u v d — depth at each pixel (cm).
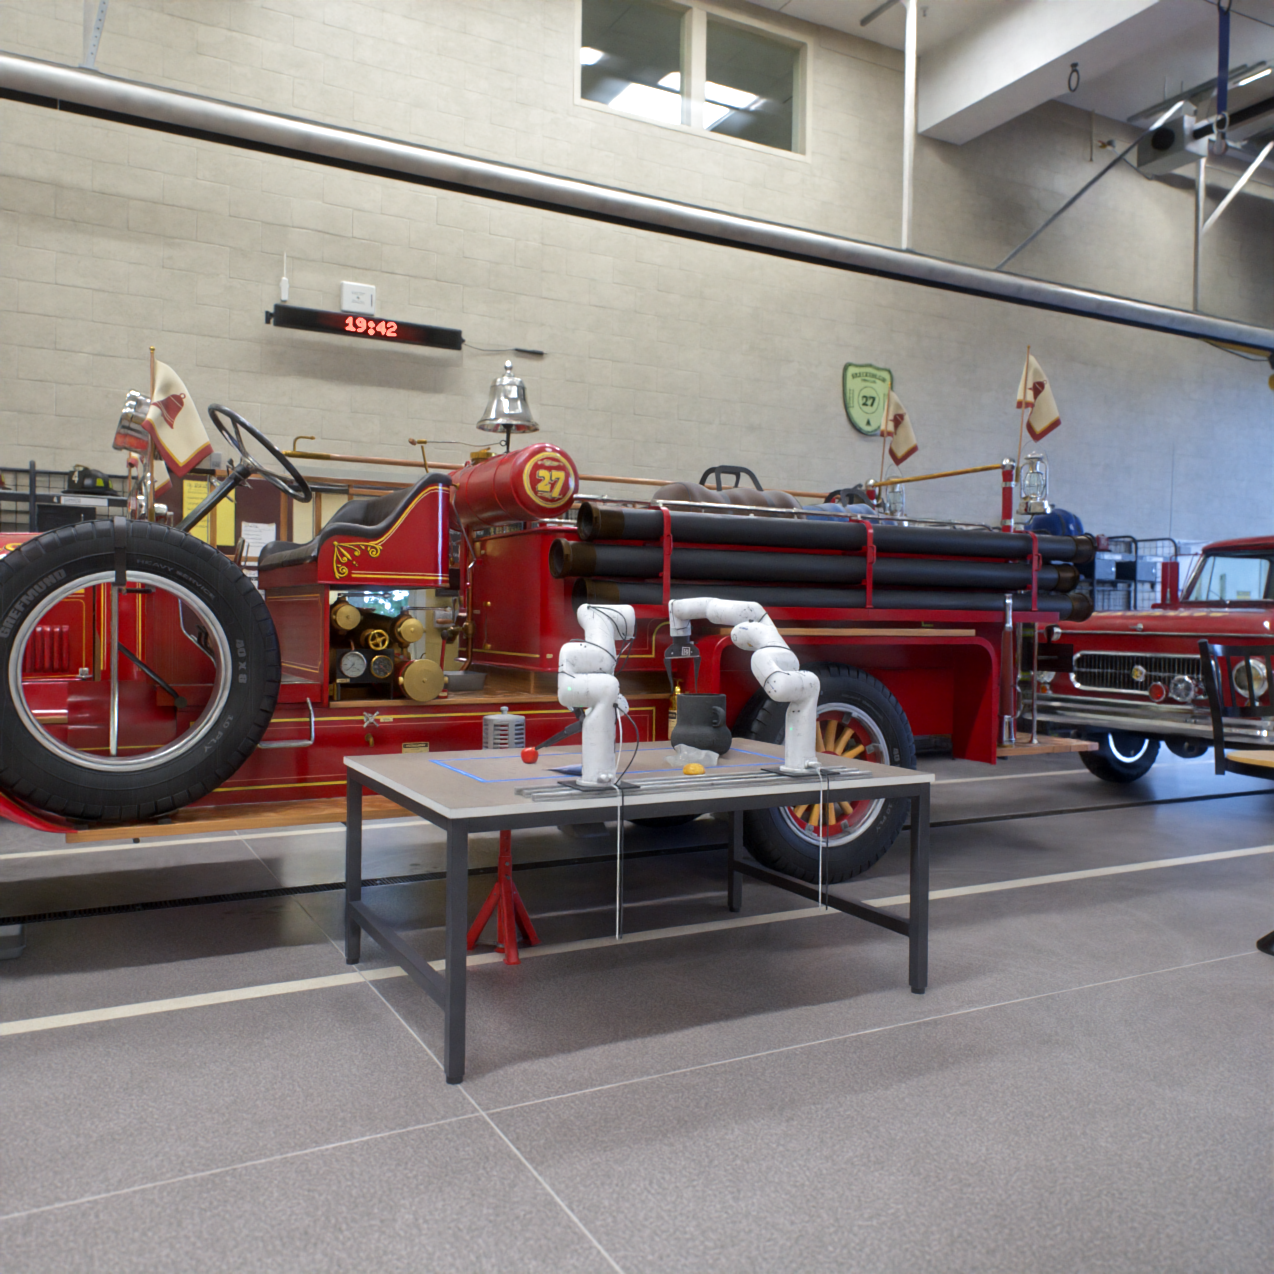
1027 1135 267.1
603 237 871.8
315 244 767.7
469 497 517.9
